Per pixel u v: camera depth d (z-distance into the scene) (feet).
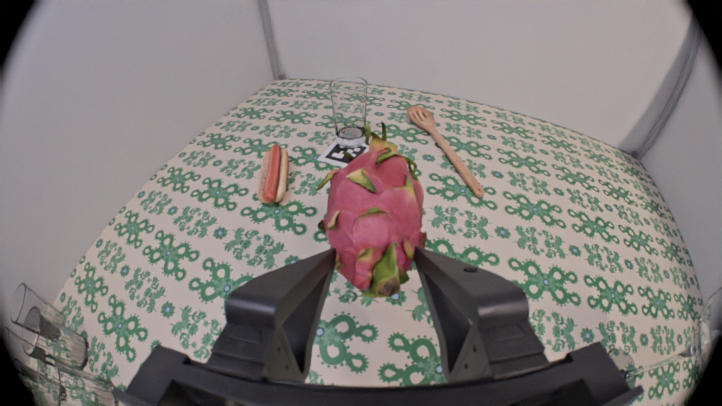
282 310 0.235
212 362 0.177
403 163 0.548
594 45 1.168
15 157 0.417
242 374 0.170
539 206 1.146
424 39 1.749
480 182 1.276
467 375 0.214
